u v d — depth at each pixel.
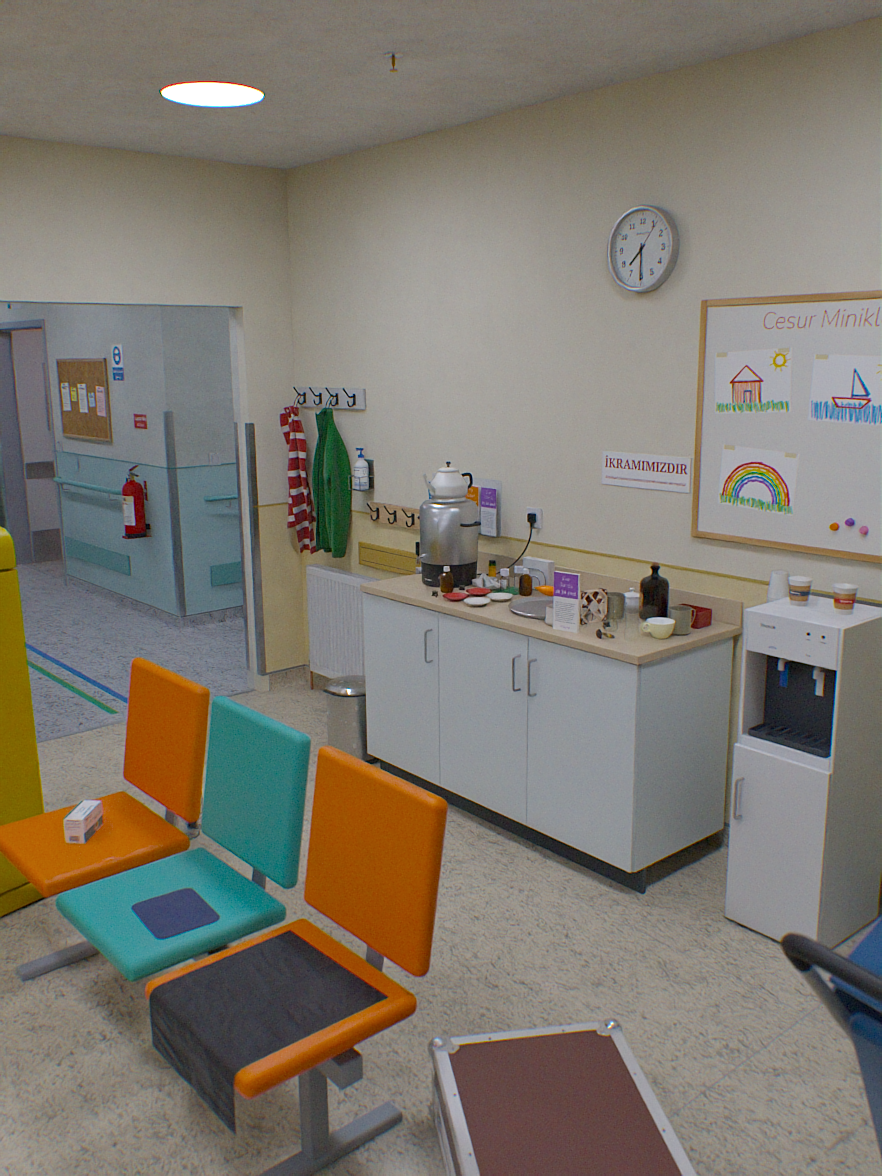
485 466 4.688
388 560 5.306
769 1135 2.535
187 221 5.202
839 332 3.330
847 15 3.093
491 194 4.411
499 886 3.736
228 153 5.072
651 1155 2.182
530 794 3.930
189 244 5.228
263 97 3.971
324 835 2.619
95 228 4.916
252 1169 2.448
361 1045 2.883
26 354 9.427
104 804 3.397
